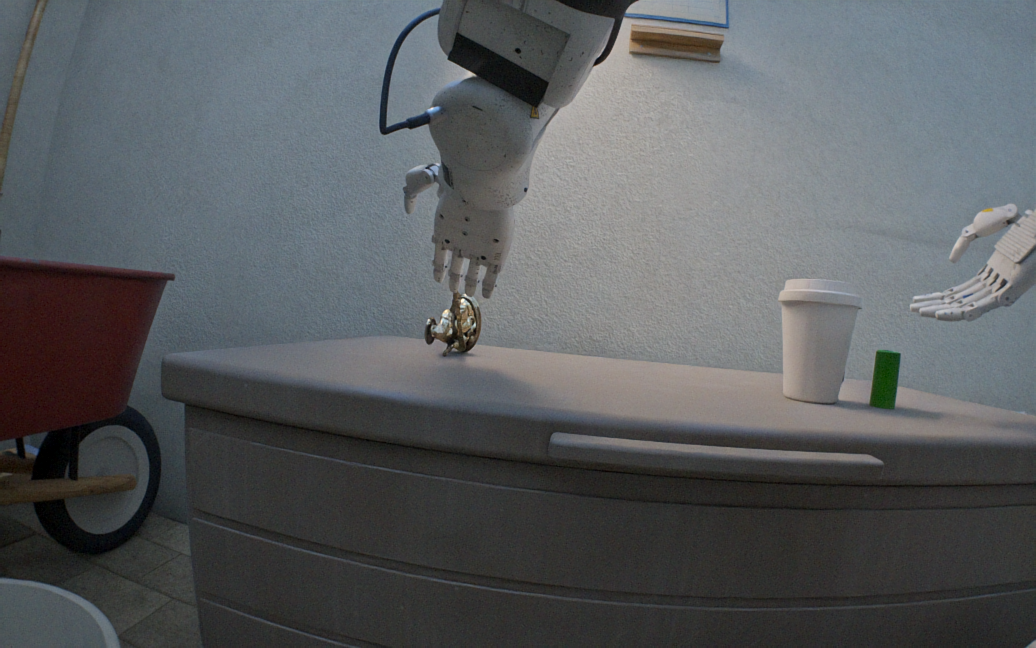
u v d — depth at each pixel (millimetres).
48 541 772
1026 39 844
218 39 1022
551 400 378
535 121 333
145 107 1042
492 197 383
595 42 263
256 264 1008
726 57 919
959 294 404
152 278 637
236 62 1016
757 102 914
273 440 377
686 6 920
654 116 933
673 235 932
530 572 356
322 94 994
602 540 351
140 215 1040
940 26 870
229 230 1015
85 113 1065
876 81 889
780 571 339
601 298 944
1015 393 861
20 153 985
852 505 337
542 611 355
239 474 377
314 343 610
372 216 983
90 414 573
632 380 555
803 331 470
